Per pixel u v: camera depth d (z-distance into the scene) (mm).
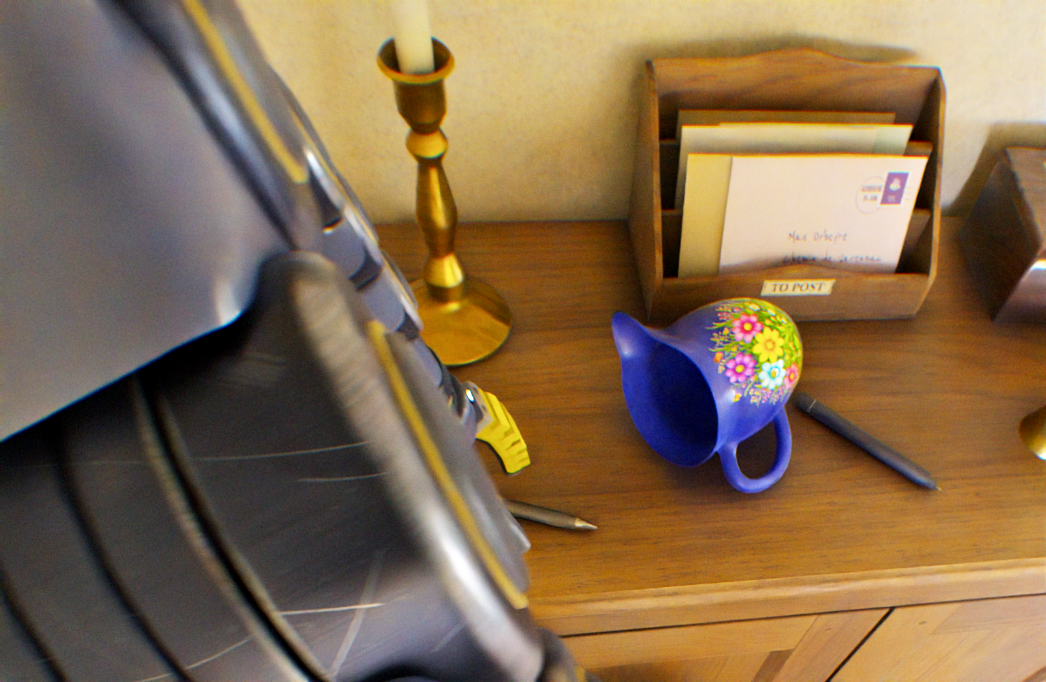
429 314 599
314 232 87
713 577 558
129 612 61
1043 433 625
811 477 602
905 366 660
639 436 602
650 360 563
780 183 588
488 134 634
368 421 61
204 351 62
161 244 58
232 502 60
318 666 66
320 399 60
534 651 82
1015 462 629
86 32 58
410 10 417
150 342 59
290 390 60
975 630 756
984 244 695
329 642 65
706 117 607
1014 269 654
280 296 63
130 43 61
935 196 623
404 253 656
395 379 69
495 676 76
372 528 62
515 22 562
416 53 436
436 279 572
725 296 631
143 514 60
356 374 61
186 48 65
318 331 61
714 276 634
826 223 616
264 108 78
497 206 694
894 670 862
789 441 594
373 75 581
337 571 62
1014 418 648
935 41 616
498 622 71
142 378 64
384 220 691
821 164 583
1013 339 686
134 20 63
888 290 649
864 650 761
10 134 57
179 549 60
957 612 706
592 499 574
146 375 65
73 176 57
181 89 65
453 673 72
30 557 60
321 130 612
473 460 78
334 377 60
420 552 63
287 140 83
